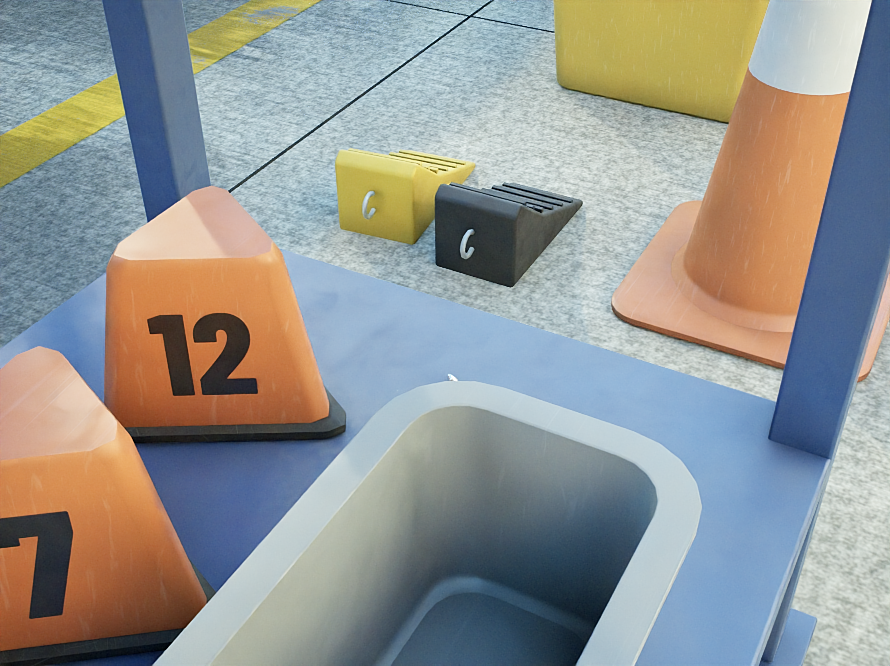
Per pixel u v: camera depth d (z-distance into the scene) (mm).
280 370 657
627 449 498
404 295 803
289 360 653
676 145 1452
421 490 541
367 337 763
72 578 527
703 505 632
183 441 677
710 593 581
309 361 661
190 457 669
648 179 1380
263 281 625
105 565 526
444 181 1307
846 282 591
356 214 1270
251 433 674
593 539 529
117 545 521
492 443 531
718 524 620
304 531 460
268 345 648
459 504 558
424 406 523
